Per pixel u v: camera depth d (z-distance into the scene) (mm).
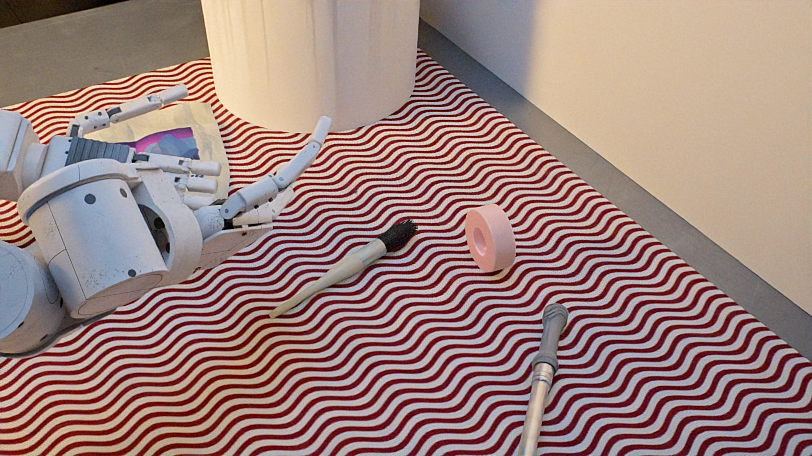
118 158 1118
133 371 1043
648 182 1281
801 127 1051
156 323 1096
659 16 1178
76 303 782
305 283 1148
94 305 805
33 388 1024
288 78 1330
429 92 1464
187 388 1026
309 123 1370
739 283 1157
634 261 1183
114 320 1099
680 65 1173
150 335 1082
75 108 1421
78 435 979
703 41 1132
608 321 1106
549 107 1413
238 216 897
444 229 1225
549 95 1405
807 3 1001
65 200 785
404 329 1093
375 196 1274
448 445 973
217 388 1026
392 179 1301
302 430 985
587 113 1345
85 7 3248
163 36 1584
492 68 1506
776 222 1119
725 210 1180
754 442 981
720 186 1176
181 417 997
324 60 1315
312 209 1252
